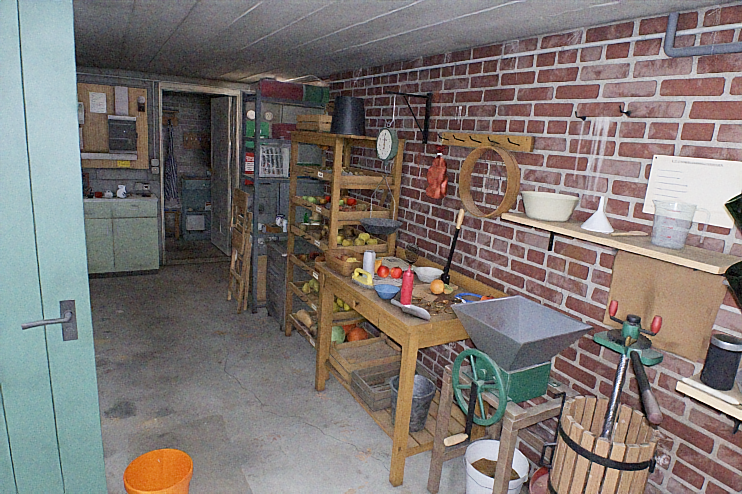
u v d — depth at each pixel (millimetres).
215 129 6078
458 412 2528
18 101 1212
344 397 2954
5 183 1238
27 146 1249
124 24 2487
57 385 1429
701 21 1486
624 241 1524
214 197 6326
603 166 1828
